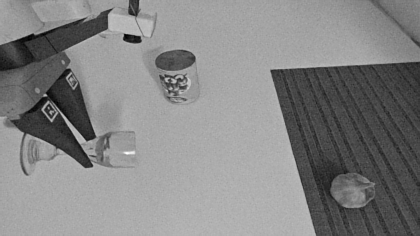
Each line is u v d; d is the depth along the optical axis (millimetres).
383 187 410
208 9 839
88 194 442
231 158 468
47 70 269
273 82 589
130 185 447
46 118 257
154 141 506
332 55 639
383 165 435
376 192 406
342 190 376
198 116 540
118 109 571
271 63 636
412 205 389
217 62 654
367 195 370
